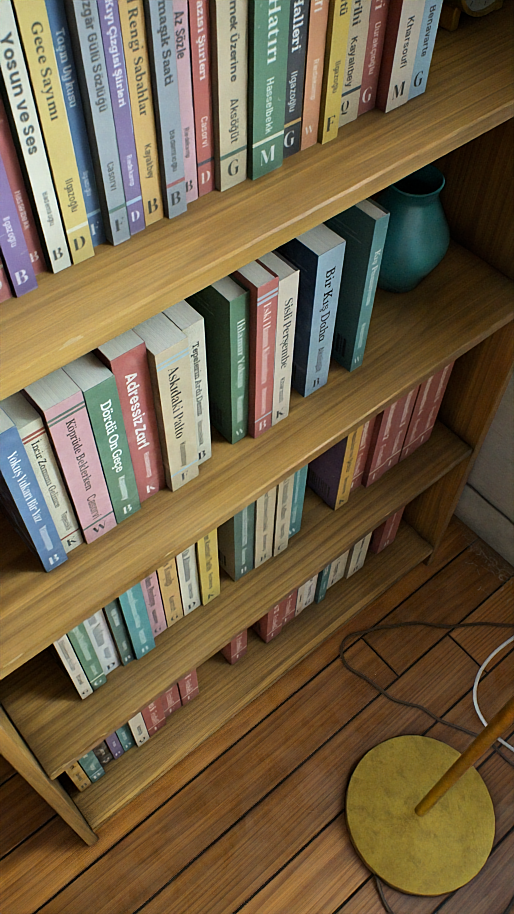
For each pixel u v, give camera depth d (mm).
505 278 976
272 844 1260
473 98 629
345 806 1283
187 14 450
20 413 598
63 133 442
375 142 593
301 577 1091
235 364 727
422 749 1326
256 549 1053
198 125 509
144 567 742
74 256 506
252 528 1003
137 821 1277
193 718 1295
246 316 687
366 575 1449
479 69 654
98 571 739
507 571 1544
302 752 1342
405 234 874
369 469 1138
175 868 1238
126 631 948
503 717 844
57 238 489
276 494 978
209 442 794
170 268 511
